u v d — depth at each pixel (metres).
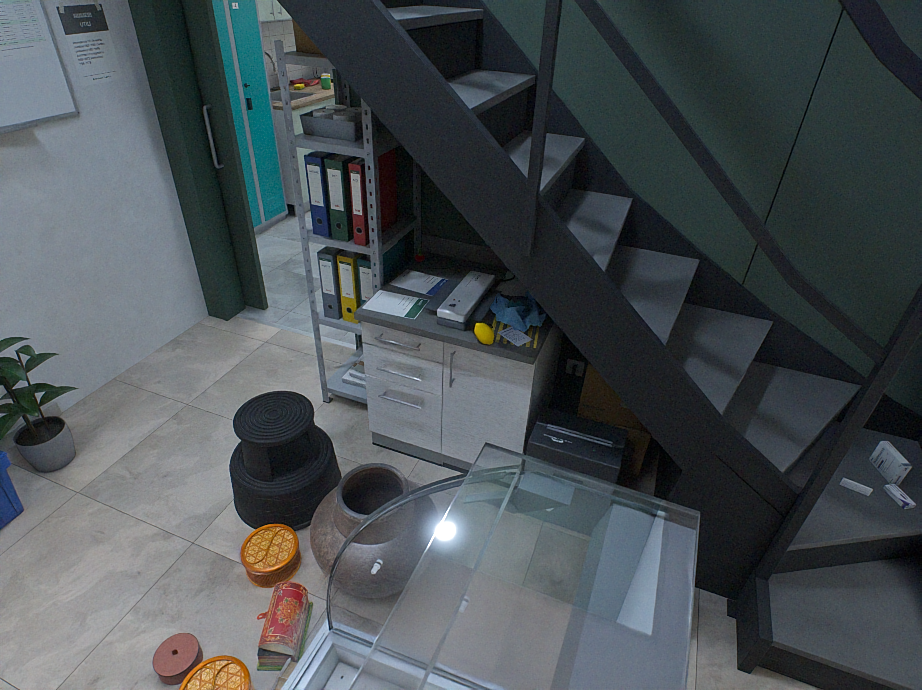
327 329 3.280
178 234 2.999
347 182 2.072
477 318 1.987
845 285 1.947
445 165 1.480
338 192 2.077
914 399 2.062
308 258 2.283
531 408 2.080
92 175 2.467
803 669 1.682
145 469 2.332
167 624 1.792
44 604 1.829
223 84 2.692
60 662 1.680
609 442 1.998
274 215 4.474
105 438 2.472
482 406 2.107
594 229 1.763
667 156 1.944
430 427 2.277
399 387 2.221
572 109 1.980
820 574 1.823
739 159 1.866
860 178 1.765
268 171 4.281
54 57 2.191
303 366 2.971
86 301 2.586
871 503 1.840
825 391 2.033
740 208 1.236
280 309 3.448
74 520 2.107
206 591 1.892
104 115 2.453
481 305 2.065
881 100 1.642
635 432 2.261
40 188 2.272
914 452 2.052
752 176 1.878
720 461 1.652
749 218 1.240
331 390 2.675
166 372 2.883
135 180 2.676
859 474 1.949
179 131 2.692
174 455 2.405
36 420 2.316
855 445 2.072
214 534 2.082
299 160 4.482
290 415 2.026
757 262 2.018
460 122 1.404
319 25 1.407
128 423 2.558
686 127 1.192
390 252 2.347
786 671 1.715
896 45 0.994
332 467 2.152
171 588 1.896
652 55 1.802
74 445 2.429
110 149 2.518
